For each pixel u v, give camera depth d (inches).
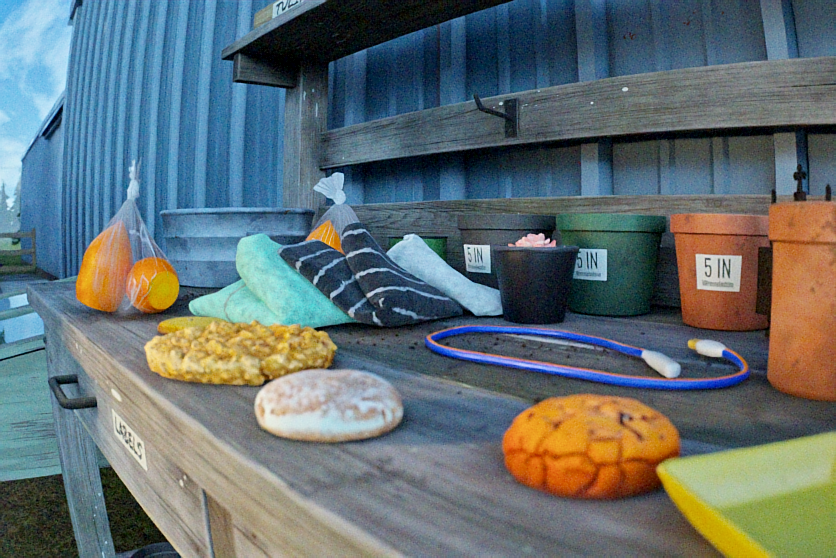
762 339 18.72
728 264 20.06
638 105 28.59
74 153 157.90
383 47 49.66
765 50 26.20
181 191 86.47
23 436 42.21
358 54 51.16
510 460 8.55
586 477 7.52
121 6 120.06
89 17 155.04
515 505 7.56
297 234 36.27
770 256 18.59
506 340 19.89
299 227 38.70
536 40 37.61
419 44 46.04
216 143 75.61
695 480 6.71
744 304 20.12
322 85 49.97
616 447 7.61
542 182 38.13
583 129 31.23
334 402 10.19
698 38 29.34
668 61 30.89
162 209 93.68
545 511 7.34
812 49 24.39
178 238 36.28
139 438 17.70
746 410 11.07
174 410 11.54
